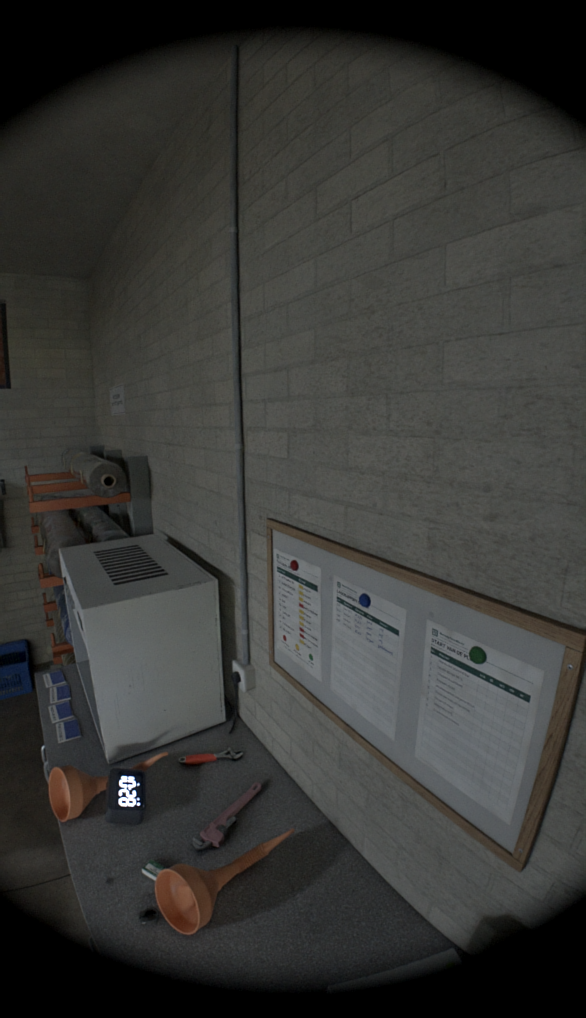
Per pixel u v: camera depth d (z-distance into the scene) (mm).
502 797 627
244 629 1359
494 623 618
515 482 579
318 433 939
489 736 641
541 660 560
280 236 964
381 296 737
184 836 1043
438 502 694
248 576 1328
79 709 1548
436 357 660
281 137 907
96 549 1713
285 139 896
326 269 847
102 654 1211
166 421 1821
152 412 1981
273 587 1176
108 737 1260
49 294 2981
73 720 1478
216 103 1143
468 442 633
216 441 1406
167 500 1948
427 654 735
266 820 1100
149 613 1272
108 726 1255
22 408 3029
